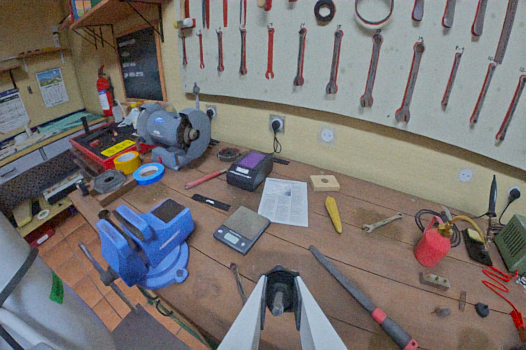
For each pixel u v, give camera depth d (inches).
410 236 19.39
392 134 24.50
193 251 17.76
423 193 25.59
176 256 15.66
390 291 14.38
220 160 32.36
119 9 29.04
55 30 46.55
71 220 62.31
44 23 44.60
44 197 57.60
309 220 21.72
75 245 53.36
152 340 10.86
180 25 27.77
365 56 20.50
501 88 13.96
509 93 13.62
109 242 11.25
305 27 21.99
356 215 22.41
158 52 36.11
